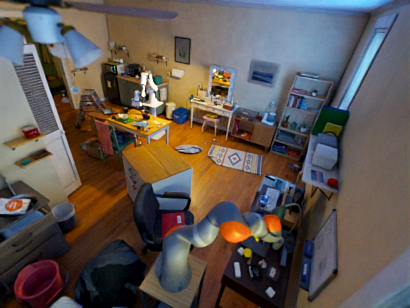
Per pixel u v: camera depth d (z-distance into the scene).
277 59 3.861
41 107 2.304
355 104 1.936
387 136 1.047
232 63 4.298
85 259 2.264
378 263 0.739
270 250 1.704
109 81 5.584
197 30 4.330
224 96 4.650
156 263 1.400
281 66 3.883
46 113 2.375
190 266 1.531
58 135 2.574
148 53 5.194
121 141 3.404
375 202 0.917
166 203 2.608
